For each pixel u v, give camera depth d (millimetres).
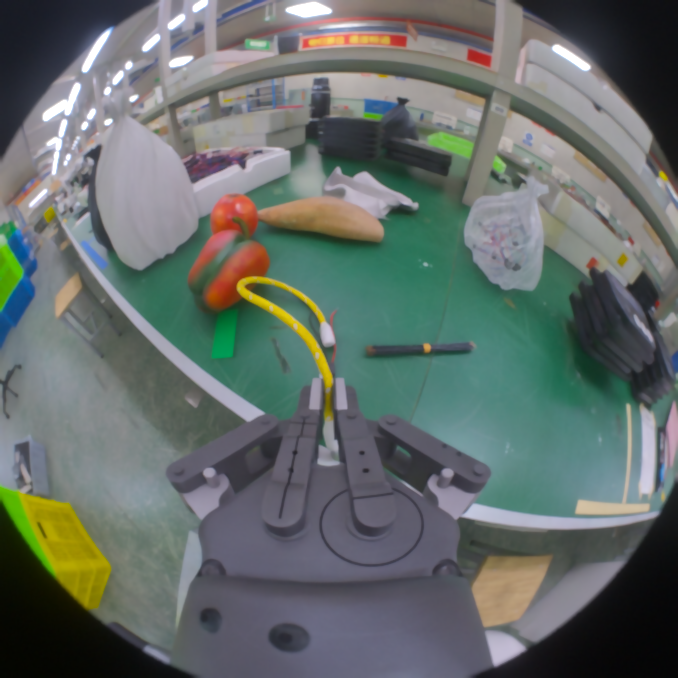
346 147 577
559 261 381
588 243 315
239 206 264
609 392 186
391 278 286
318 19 1459
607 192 1560
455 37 1127
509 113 1958
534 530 128
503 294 286
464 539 582
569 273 358
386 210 381
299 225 318
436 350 223
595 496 101
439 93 2370
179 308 250
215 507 59
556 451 156
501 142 2461
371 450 79
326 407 146
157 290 267
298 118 601
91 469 585
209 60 292
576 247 349
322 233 337
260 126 528
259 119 506
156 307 250
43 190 2983
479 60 1368
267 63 309
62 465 508
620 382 193
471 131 2699
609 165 164
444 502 63
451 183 547
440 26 977
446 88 2216
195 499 60
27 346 875
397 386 208
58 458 519
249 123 525
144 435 773
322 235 333
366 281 281
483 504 140
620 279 281
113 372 924
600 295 169
